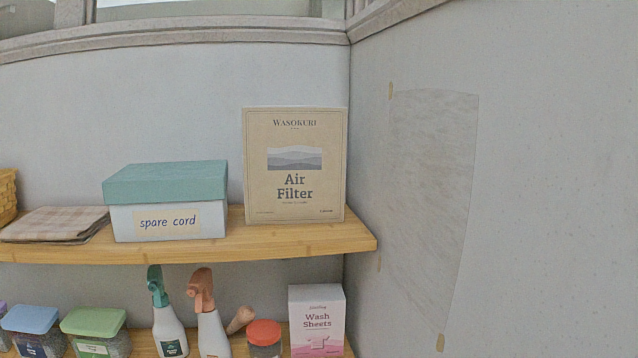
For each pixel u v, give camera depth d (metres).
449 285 0.332
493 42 0.248
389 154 0.482
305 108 0.524
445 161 0.337
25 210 0.549
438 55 0.335
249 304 0.731
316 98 0.650
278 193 0.552
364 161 0.593
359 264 0.642
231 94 0.609
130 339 0.637
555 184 0.198
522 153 0.229
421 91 0.378
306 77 0.634
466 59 0.288
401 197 0.447
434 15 0.333
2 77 0.471
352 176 0.668
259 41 0.595
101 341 0.546
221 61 0.588
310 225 0.566
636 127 0.136
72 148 0.553
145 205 0.455
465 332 0.300
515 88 0.230
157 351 0.617
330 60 0.636
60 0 0.490
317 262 0.743
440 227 0.351
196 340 0.670
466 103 0.295
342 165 0.558
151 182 0.446
